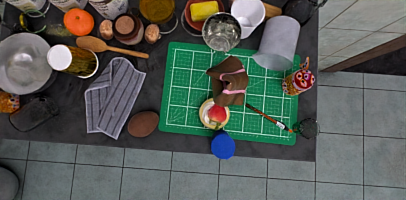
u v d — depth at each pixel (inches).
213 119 19.67
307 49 23.03
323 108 53.98
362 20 28.69
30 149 52.67
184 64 22.66
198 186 51.93
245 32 20.95
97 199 51.54
